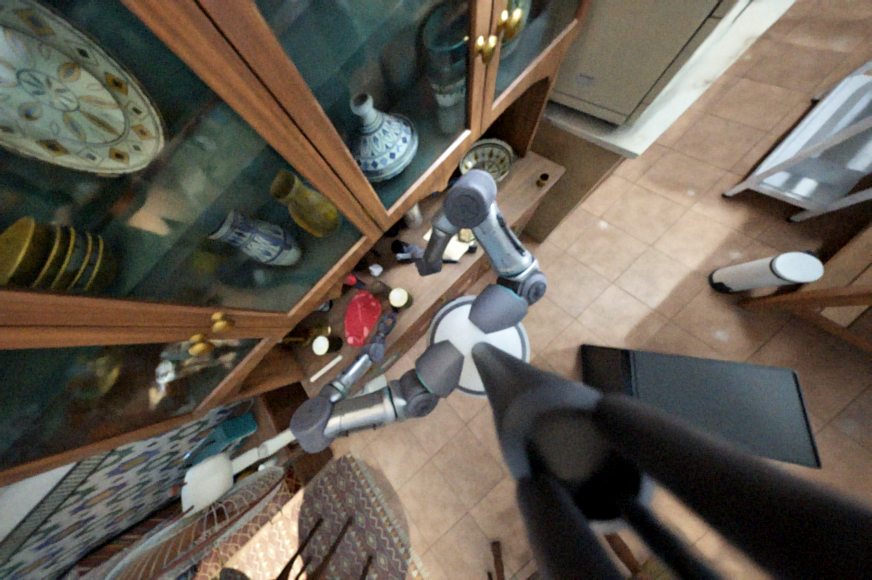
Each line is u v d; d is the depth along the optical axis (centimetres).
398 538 138.3
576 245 150.5
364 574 129.3
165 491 129.6
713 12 47.6
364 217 41.8
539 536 5.7
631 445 5.8
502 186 84.1
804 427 76.9
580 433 8.4
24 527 72.0
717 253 127.6
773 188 117.0
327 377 85.7
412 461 147.0
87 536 103.8
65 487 72.1
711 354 117.9
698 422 84.6
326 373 86.3
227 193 25.9
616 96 69.5
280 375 78.1
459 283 103.0
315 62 26.5
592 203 154.2
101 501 91.8
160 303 27.5
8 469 28.9
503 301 38.7
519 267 36.8
